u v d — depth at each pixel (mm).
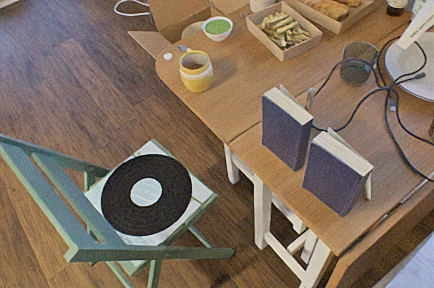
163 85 2078
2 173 1828
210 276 1437
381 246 899
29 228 1636
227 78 1025
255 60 1056
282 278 1407
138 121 1940
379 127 878
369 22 1103
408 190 778
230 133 911
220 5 2018
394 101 919
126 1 2606
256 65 1044
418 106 903
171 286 1429
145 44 1816
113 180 1189
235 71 1038
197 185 1150
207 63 939
